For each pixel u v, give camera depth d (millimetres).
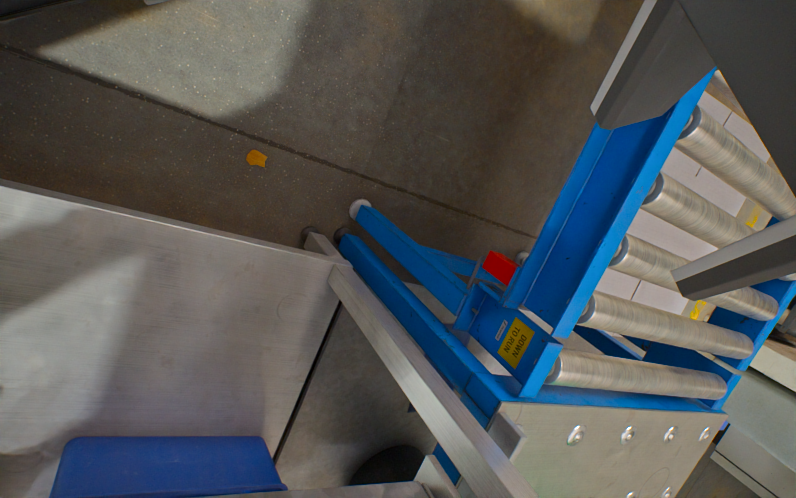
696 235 647
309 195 1015
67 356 723
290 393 947
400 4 944
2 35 697
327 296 896
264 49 863
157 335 775
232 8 816
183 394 839
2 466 744
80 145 793
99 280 702
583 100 1264
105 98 784
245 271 801
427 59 1016
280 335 883
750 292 772
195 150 877
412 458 1181
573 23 1151
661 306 1858
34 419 738
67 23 725
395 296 820
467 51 1051
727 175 616
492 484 472
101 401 776
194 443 861
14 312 667
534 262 635
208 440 882
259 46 858
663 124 550
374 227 972
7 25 695
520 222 1335
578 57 1199
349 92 966
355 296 782
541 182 1312
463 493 593
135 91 799
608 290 1650
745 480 2373
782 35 59
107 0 736
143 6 759
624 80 115
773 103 63
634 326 634
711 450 2799
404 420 1194
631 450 802
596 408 689
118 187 843
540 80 1173
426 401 580
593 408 685
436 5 978
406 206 1139
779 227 81
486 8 1032
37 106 747
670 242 1711
